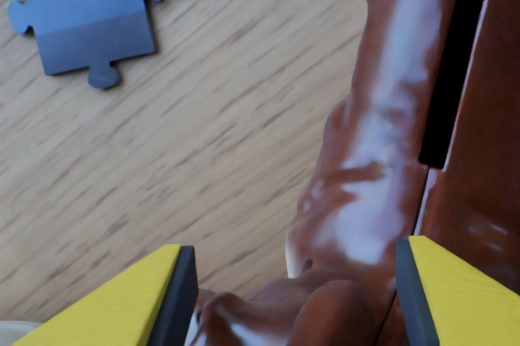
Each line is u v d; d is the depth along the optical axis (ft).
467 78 0.444
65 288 0.819
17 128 0.794
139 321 0.315
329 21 0.717
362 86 0.481
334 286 0.398
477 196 0.465
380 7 0.468
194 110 0.757
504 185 0.468
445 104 0.577
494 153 0.461
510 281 0.480
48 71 0.767
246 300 0.430
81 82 0.772
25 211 0.810
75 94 0.776
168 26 0.746
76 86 0.774
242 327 0.402
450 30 0.553
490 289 0.342
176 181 0.774
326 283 0.404
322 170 0.507
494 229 0.474
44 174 0.798
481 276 0.356
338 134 0.499
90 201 0.795
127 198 0.787
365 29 0.480
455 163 0.458
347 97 0.512
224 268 0.782
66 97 0.778
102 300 0.335
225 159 0.760
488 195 0.466
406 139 0.462
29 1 0.757
